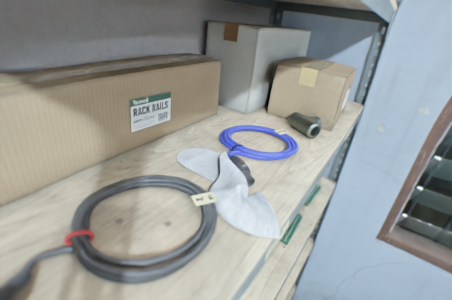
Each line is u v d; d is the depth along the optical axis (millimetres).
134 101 499
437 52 896
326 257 1434
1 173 345
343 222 1308
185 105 635
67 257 299
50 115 375
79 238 308
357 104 1042
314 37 1107
